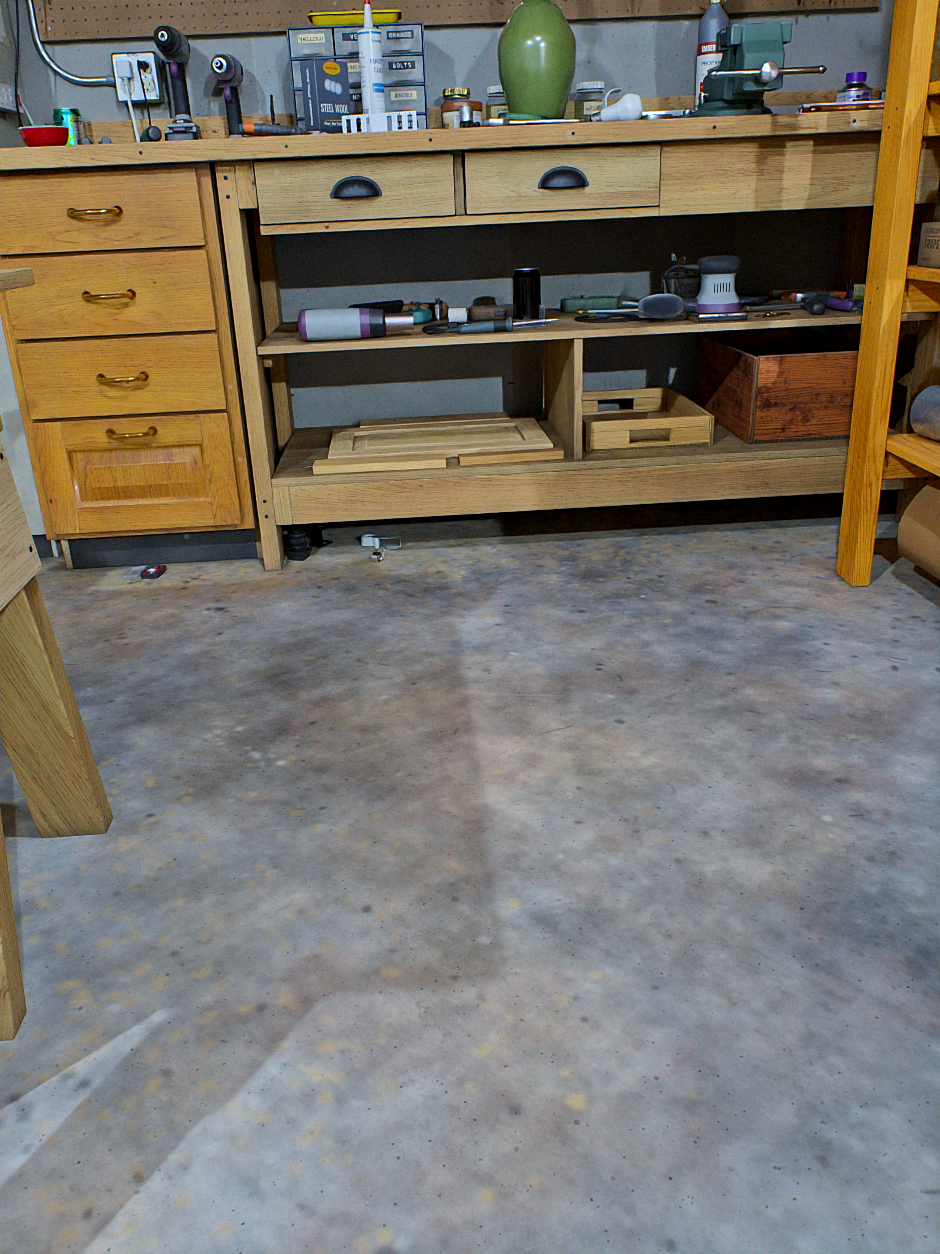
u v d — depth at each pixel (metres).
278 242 2.651
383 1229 0.825
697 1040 0.995
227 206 2.059
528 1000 1.054
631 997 1.052
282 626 2.038
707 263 2.200
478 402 2.838
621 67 2.541
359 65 2.345
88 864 1.312
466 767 1.496
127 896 1.246
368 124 2.242
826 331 2.818
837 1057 0.968
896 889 1.195
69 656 1.944
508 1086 0.953
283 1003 1.066
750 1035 0.998
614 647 1.872
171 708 1.719
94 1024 1.050
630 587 2.156
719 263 2.193
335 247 2.663
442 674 1.796
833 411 2.367
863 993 1.043
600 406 2.862
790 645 1.846
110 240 2.064
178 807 1.429
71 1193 0.868
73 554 2.417
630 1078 0.955
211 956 1.138
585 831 1.332
